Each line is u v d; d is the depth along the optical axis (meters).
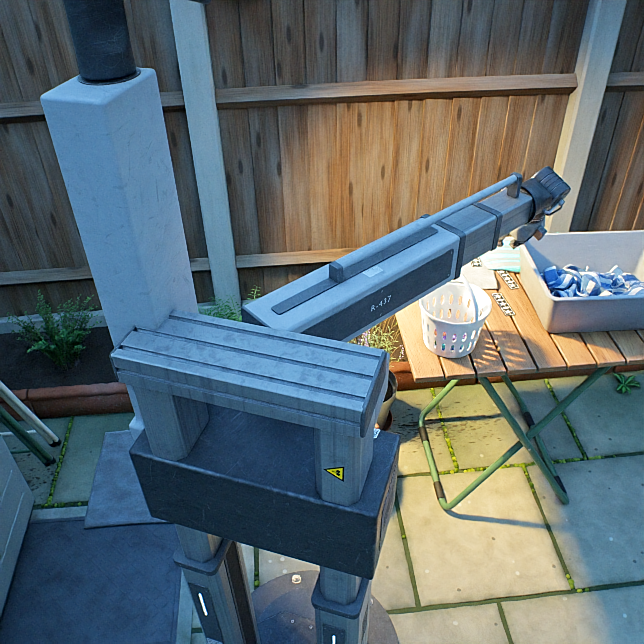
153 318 0.797
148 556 1.890
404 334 1.571
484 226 1.116
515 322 1.601
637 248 1.711
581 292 1.643
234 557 1.148
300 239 2.472
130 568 1.860
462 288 1.533
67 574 1.846
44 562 1.877
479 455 2.167
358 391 0.715
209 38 1.960
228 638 1.238
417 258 1.014
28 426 2.307
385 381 1.077
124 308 0.800
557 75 2.129
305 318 0.898
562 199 1.273
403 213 2.440
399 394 2.402
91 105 0.623
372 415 0.804
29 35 1.906
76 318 2.580
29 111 2.022
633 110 2.247
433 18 1.982
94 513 1.997
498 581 1.805
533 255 1.712
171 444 0.862
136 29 1.921
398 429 2.266
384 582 1.812
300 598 1.635
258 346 0.778
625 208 2.514
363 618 1.092
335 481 0.795
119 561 1.878
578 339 1.543
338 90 2.082
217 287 2.513
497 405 1.625
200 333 0.800
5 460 1.808
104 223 0.718
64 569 1.858
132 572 1.850
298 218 2.411
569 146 2.256
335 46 2.020
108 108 0.628
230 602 1.174
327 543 0.886
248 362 0.756
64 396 2.273
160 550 1.904
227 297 2.549
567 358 1.490
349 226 2.453
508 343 1.537
